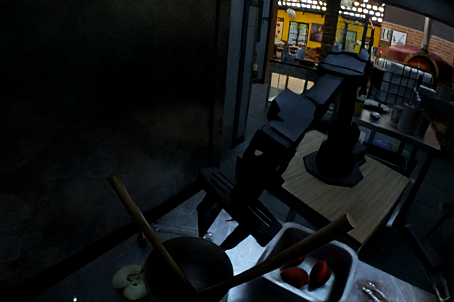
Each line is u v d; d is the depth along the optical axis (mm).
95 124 385
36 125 303
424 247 293
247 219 327
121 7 338
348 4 5117
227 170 2369
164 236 529
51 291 366
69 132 351
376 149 1324
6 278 311
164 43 435
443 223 1683
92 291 386
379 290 374
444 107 2743
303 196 641
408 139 1175
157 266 329
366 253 912
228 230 557
